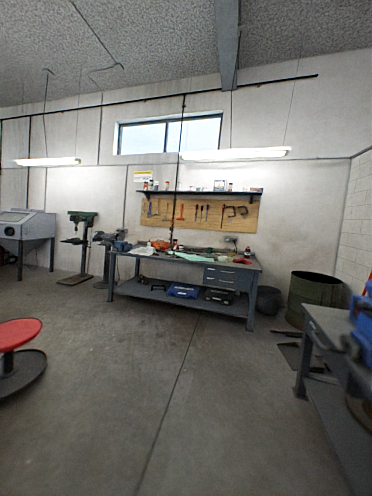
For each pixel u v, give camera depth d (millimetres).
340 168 2268
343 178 2263
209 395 1198
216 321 2074
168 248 2812
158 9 1879
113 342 1644
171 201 2879
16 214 3531
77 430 967
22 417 1013
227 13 1624
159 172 2938
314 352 1657
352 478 734
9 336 1138
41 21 2062
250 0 1760
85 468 825
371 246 1758
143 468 835
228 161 2618
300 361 1230
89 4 1868
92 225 3224
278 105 2431
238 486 795
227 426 1024
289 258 2463
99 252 3319
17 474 795
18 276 2906
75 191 3419
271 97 2451
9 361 1188
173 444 930
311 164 2352
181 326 1942
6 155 3891
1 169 3950
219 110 2663
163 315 2140
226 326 1987
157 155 2936
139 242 3066
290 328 2015
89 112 3266
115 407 1092
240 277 1925
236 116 2583
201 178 2753
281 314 2314
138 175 3041
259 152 2041
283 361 1528
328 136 2290
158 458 873
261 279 2571
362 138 2196
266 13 1862
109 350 1545
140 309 2248
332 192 2300
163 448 911
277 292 2417
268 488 794
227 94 2605
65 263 3551
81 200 3388
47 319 1937
